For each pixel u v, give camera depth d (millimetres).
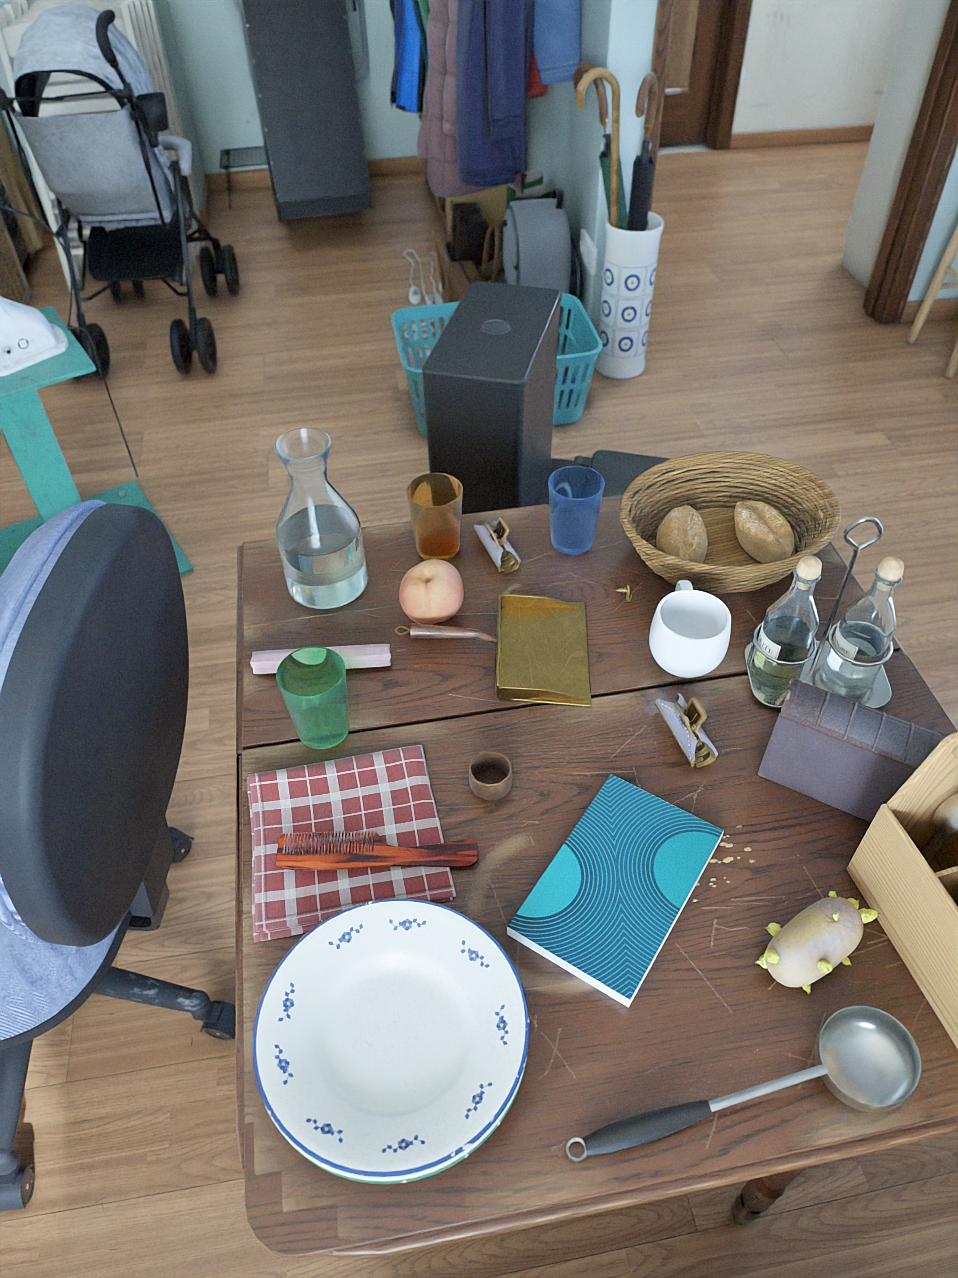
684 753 977
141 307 3323
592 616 1138
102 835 949
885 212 3160
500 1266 1296
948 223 2932
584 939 833
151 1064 1496
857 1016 778
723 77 4127
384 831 927
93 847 926
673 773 975
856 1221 1325
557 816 941
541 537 1243
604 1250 1307
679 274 3437
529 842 921
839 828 926
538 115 3225
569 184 2959
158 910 1286
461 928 801
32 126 2449
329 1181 714
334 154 3436
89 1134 1422
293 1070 727
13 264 3254
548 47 2638
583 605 1147
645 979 822
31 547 872
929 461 2606
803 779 940
